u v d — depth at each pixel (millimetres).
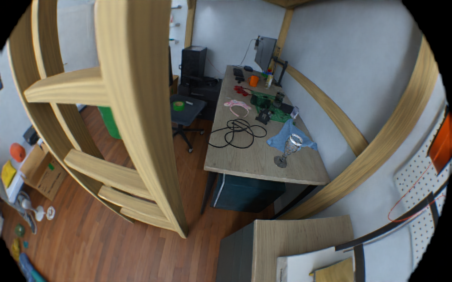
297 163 653
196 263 799
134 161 182
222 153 630
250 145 685
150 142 163
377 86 325
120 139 1514
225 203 1028
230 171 572
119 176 327
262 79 1561
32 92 102
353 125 478
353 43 415
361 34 327
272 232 370
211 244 926
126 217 800
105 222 841
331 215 541
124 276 581
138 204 538
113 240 761
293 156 685
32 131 682
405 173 169
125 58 81
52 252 378
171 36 1630
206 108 1807
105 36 65
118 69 87
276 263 296
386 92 276
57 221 620
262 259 306
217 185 829
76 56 1298
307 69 984
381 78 289
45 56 144
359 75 434
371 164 319
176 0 1208
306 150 739
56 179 826
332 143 670
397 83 200
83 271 448
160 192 250
